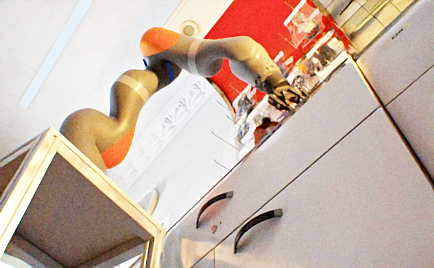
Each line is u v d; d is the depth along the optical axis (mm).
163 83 1558
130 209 1084
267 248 799
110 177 3796
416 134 658
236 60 1300
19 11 2903
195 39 1465
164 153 3351
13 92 3279
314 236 709
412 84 726
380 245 588
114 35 3023
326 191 745
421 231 546
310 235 719
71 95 3308
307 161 842
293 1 2227
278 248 772
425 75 711
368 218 632
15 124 3457
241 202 974
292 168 873
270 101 1229
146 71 1517
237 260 861
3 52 3080
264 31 2330
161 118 3425
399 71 773
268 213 828
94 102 3351
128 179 3692
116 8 2907
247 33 2370
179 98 3313
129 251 1155
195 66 1435
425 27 778
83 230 1156
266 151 1004
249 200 948
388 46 842
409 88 727
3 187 1055
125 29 2998
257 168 996
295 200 806
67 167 972
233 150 2245
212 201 1039
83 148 1234
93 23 2966
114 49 3086
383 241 587
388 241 580
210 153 2546
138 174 3607
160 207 2769
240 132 2107
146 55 1533
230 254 895
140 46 1531
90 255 1220
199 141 2822
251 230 877
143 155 3576
